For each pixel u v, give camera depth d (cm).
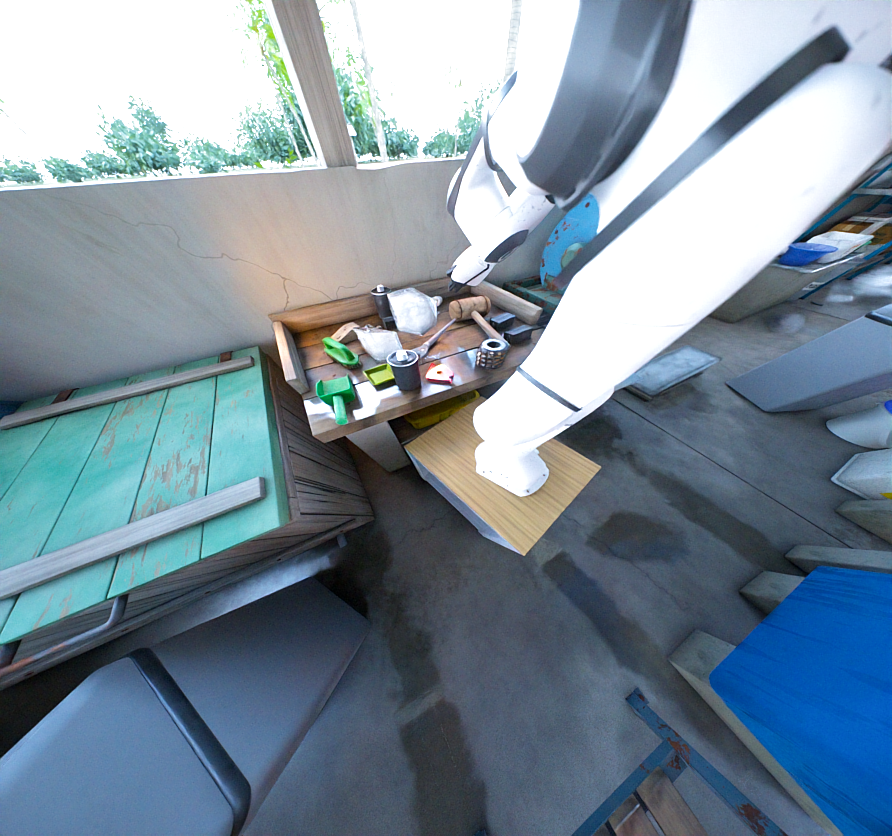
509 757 62.7
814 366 116.2
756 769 60.1
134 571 36.7
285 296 76.6
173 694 35.8
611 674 71.8
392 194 65.9
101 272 55.3
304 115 52.7
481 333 77.4
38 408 60.8
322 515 57.4
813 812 53.5
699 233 11.1
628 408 142.9
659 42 8.9
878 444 115.1
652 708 67.2
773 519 98.6
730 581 85.5
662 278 12.9
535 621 80.4
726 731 64.1
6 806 22.3
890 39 9.7
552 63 10.5
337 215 64.8
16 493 46.6
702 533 96.2
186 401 62.8
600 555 92.5
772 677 52.8
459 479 59.2
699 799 57.7
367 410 56.2
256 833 57.1
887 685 43.9
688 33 8.9
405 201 68.6
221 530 40.3
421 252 83.1
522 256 103.2
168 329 70.6
